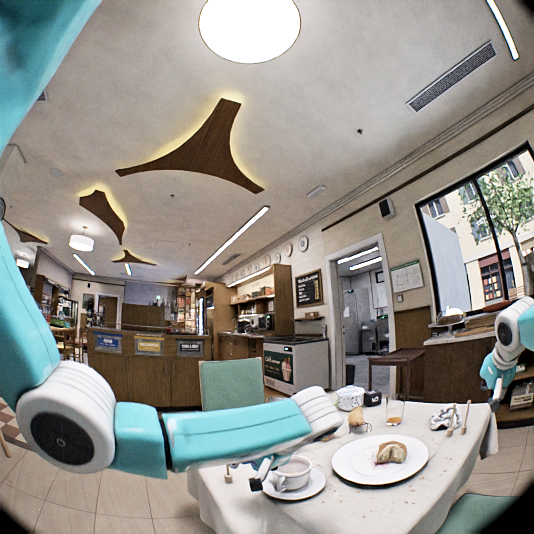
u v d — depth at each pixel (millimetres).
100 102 1492
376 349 5207
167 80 1447
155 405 2081
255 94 1671
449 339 1244
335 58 1276
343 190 3138
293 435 194
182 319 9630
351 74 1399
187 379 2359
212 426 181
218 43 895
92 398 130
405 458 288
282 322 4052
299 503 241
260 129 2079
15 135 1416
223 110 1732
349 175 2783
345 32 1038
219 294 6568
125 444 121
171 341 2436
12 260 137
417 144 2063
